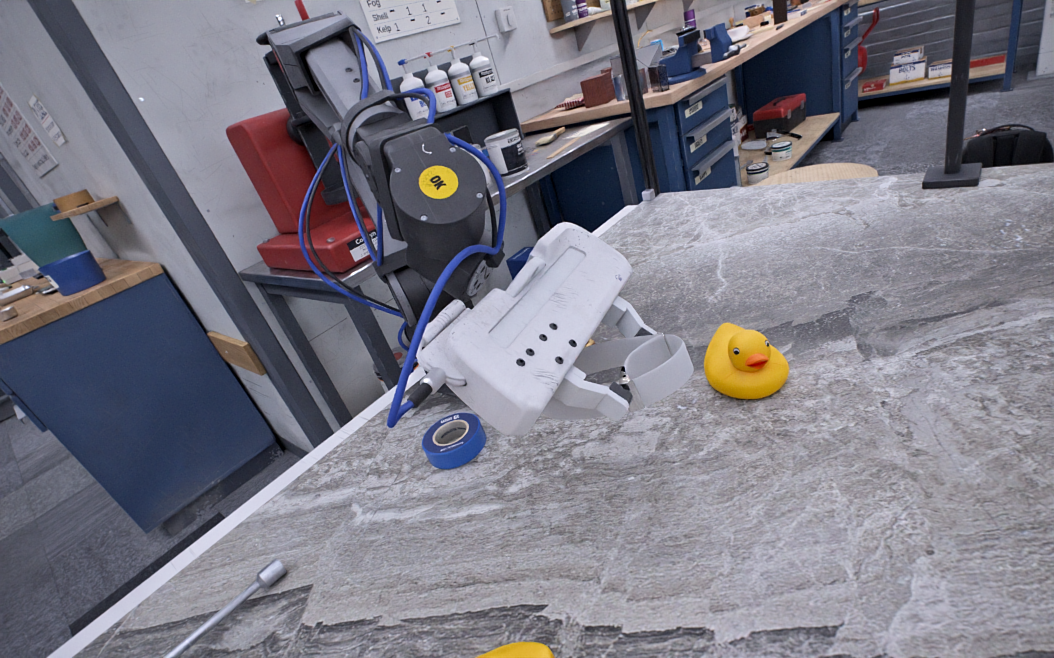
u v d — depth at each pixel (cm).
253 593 41.4
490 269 39.7
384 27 179.0
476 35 209.6
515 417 30.4
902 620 27.6
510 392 29.9
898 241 61.3
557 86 248.7
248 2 148.1
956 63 64.2
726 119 222.2
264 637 38.4
